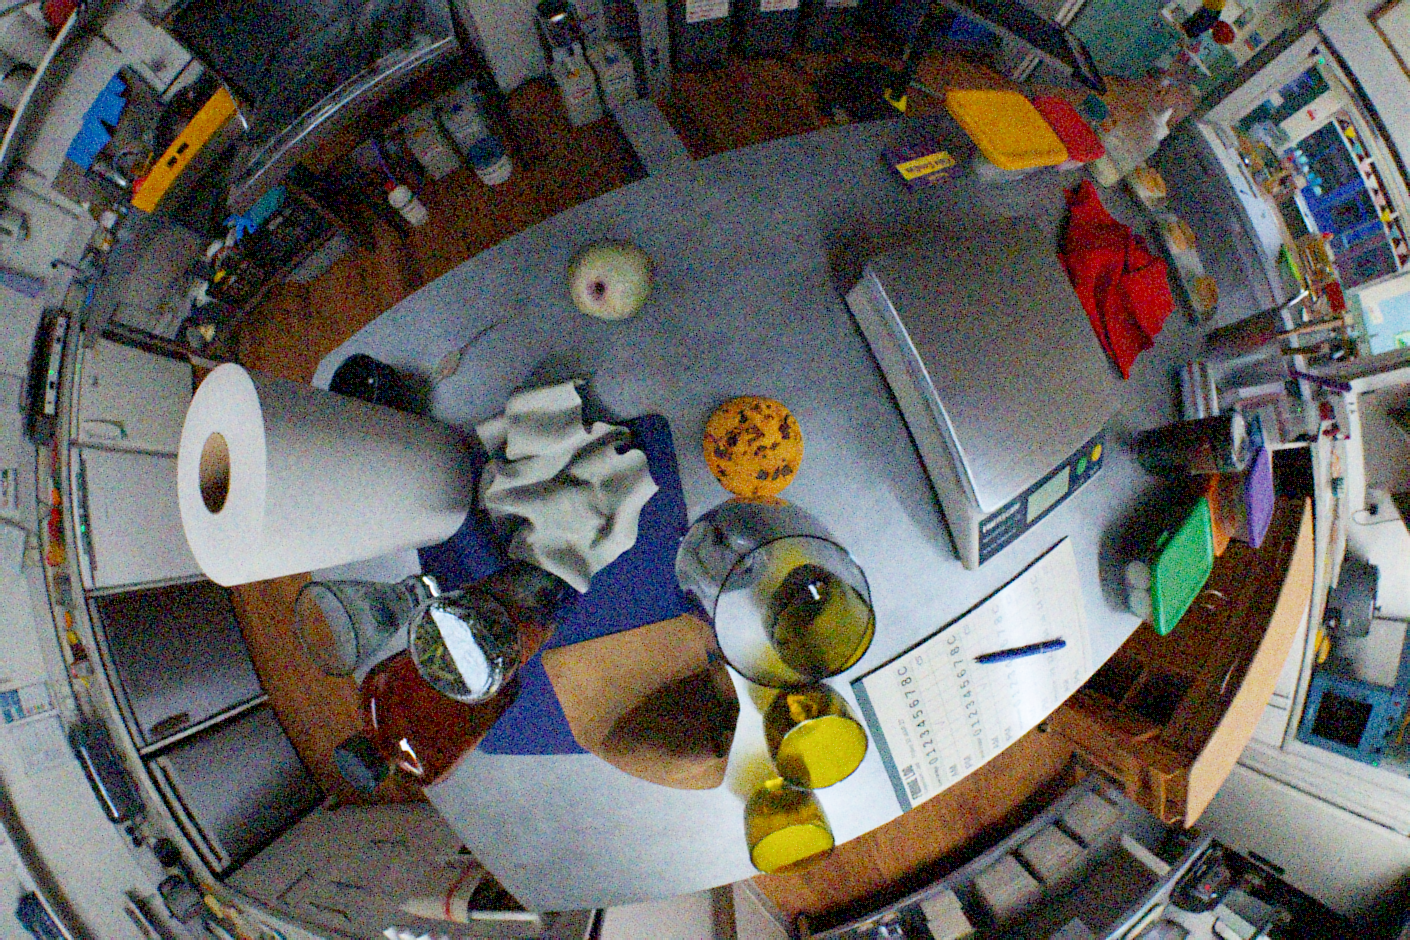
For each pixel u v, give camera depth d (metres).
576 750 0.345
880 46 1.460
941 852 1.145
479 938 0.375
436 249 1.324
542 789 0.342
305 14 0.469
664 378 0.378
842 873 1.141
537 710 0.348
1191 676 0.559
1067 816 0.927
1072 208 0.399
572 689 0.349
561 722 0.347
